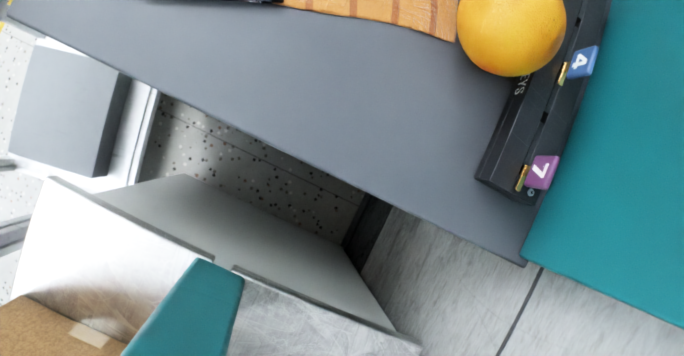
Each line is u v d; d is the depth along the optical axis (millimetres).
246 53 349
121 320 460
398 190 380
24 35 1084
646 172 281
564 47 362
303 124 362
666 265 229
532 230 399
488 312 465
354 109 368
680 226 229
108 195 565
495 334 433
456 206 390
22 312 401
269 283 497
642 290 240
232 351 485
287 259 743
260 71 353
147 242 460
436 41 376
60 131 907
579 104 407
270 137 358
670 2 305
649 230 257
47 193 436
